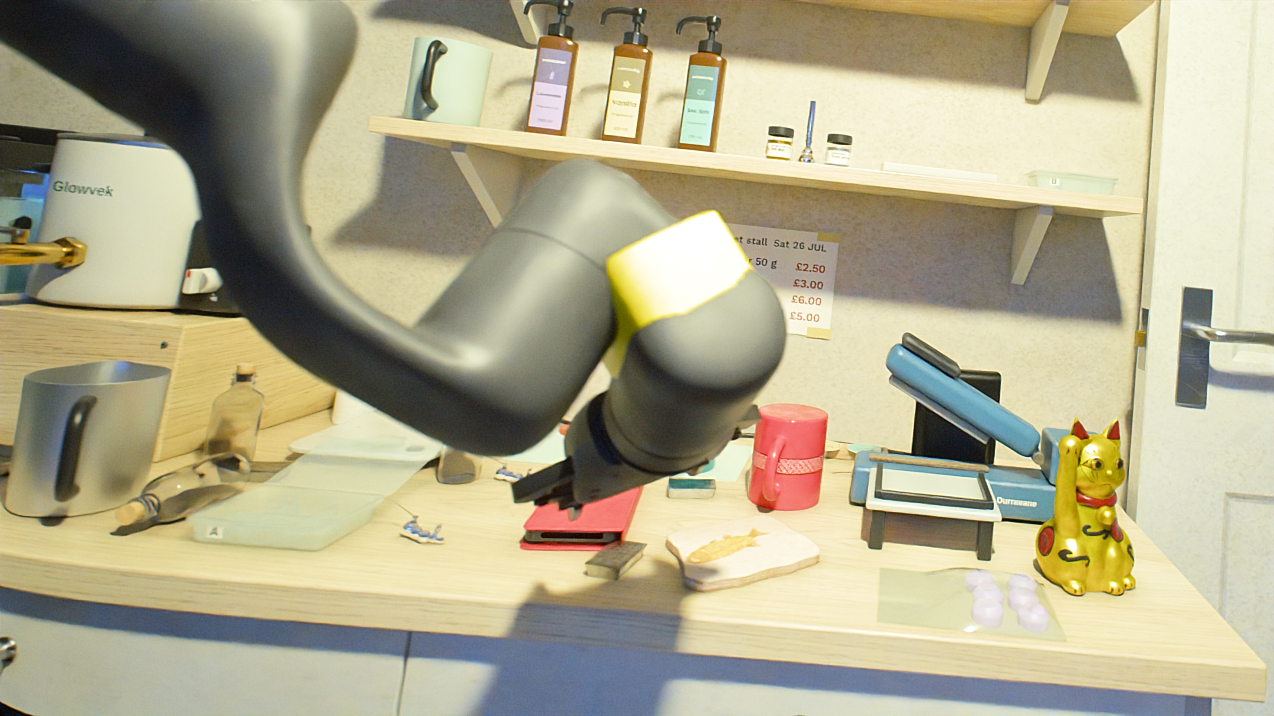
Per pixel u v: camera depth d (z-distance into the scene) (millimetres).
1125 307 1109
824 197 1106
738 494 813
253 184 263
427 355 276
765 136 1111
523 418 297
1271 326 966
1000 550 734
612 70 964
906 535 748
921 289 1098
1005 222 1114
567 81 966
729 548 654
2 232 715
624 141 955
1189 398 944
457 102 938
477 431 291
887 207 1109
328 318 263
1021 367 1093
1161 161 982
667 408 339
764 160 924
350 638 552
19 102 1069
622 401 371
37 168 827
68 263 756
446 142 955
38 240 780
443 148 1089
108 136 791
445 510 692
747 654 551
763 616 563
